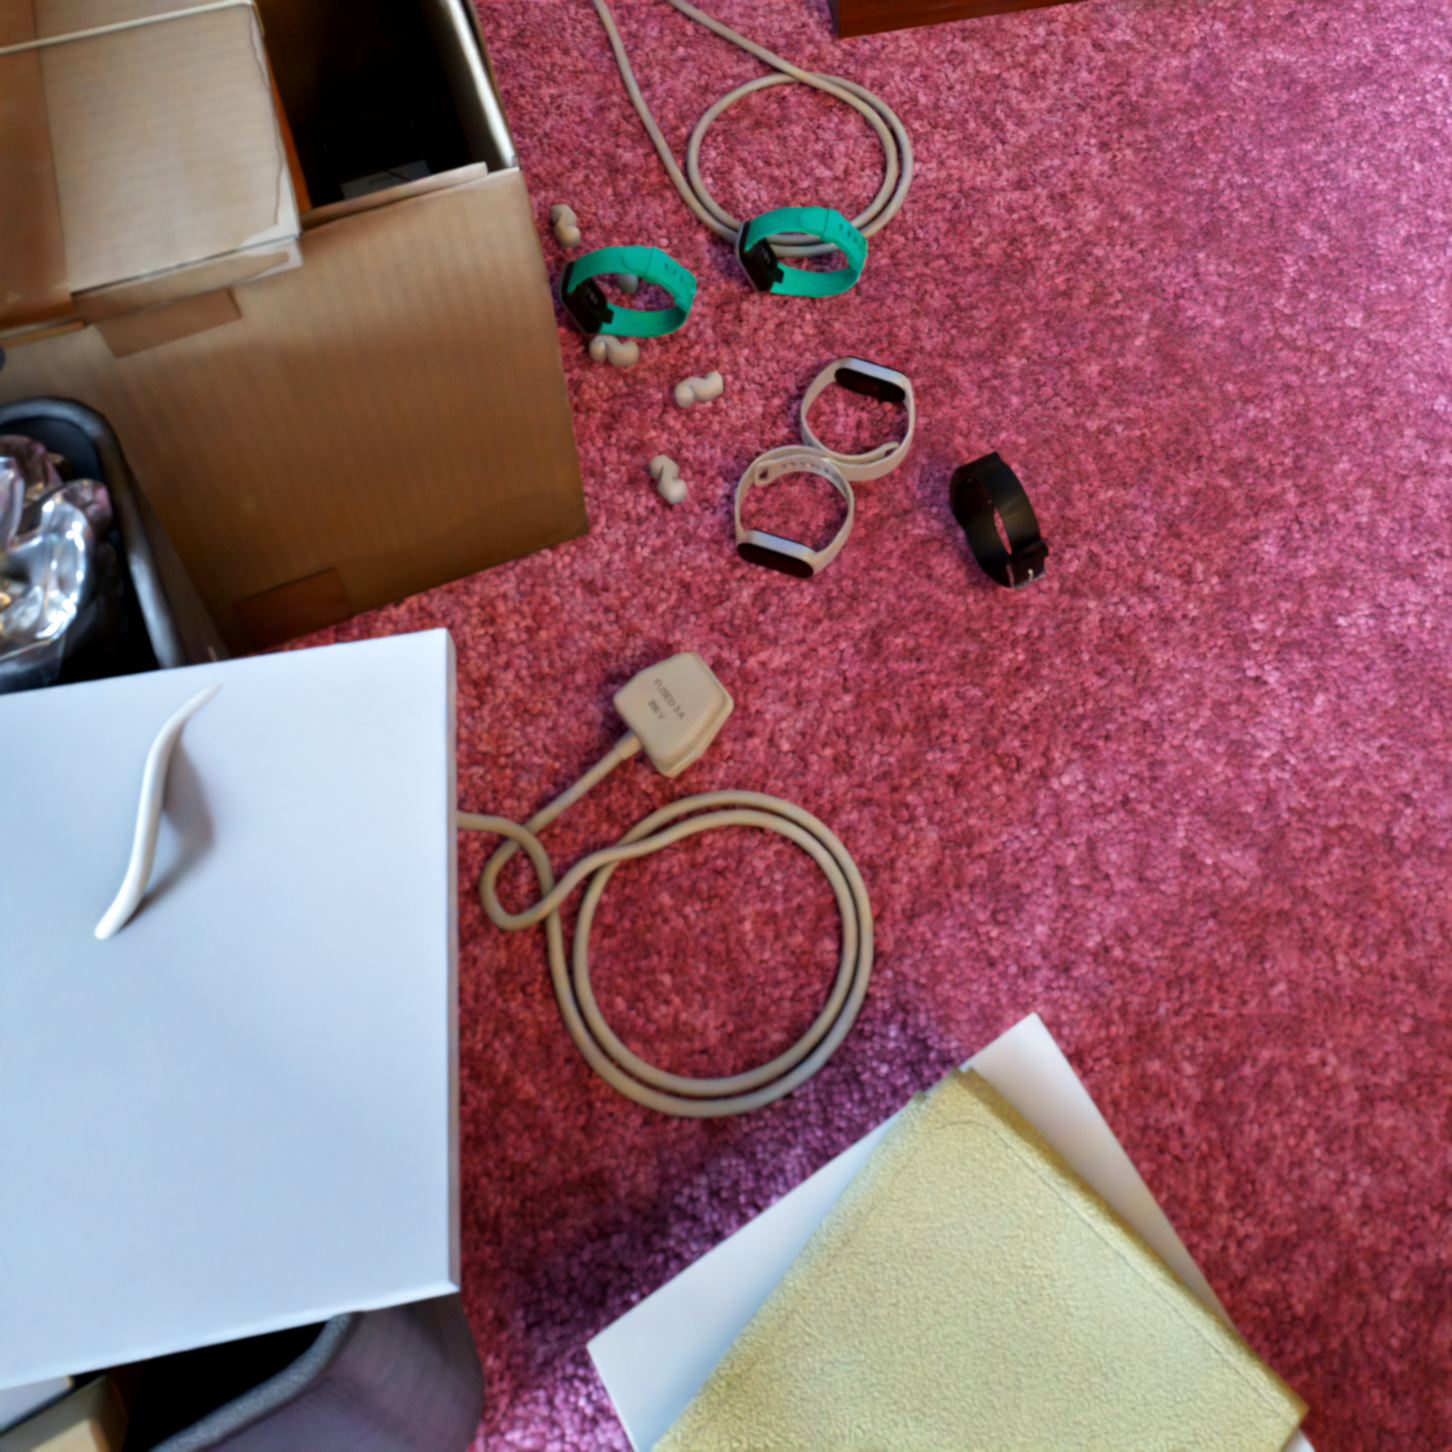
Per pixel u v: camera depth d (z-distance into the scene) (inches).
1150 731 38.96
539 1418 30.53
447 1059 22.72
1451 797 38.82
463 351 33.30
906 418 42.99
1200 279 46.42
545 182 45.89
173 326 29.39
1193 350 45.02
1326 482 43.11
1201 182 48.28
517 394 35.05
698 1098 33.73
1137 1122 34.28
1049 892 36.70
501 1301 31.51
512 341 33.75
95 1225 21.38
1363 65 51.53
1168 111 49.68
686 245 45.24
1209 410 43.99
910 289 45.24
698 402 42.66
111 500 27.30
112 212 27.92
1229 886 37.20
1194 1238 33.22
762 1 50.56
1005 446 42.75
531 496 37.97
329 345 31.46
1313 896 37.26
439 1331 26.46
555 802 36.04
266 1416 20.87
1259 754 38.97
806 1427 26.59
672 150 47.03
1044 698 39.20
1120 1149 29.67
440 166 45.59
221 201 28.25
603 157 46.58
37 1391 21.13
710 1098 33.79
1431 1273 33.31
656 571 39.88
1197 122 49.53
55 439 28.66
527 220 31.59
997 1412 26.97
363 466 34.51
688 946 35.30
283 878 23.82
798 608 39.83
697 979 34.95
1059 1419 27.01
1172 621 40.59
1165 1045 35.16
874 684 38.91
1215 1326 27.81
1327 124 50.03
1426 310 46.61
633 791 36.98
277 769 24.65
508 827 35.16
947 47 50.21
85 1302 20.92
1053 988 35.63
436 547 37.79
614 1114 33.45
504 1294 31.58
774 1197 32.89
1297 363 45.19
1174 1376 27.45
